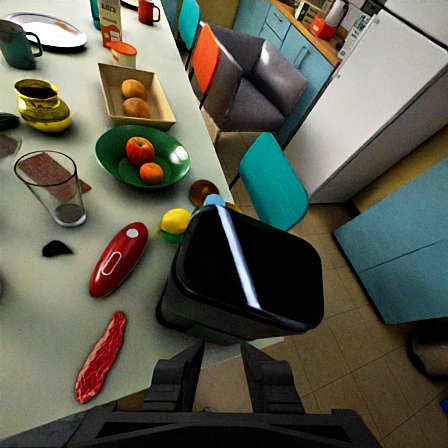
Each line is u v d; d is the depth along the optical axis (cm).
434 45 104.9
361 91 138.0
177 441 9.0
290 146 200.2
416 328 164.7
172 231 49.9
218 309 22.4
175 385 12.8
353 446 8.9
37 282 39.1
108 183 55.0
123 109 68.2
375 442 9.5
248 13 245.2
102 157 52.0
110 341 37.2
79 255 43.8
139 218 52.6
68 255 43.1
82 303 39.7
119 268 41.5
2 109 56.2
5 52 62.5
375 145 144.3
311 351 127.8
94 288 38.8
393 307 144.1
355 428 10.1
